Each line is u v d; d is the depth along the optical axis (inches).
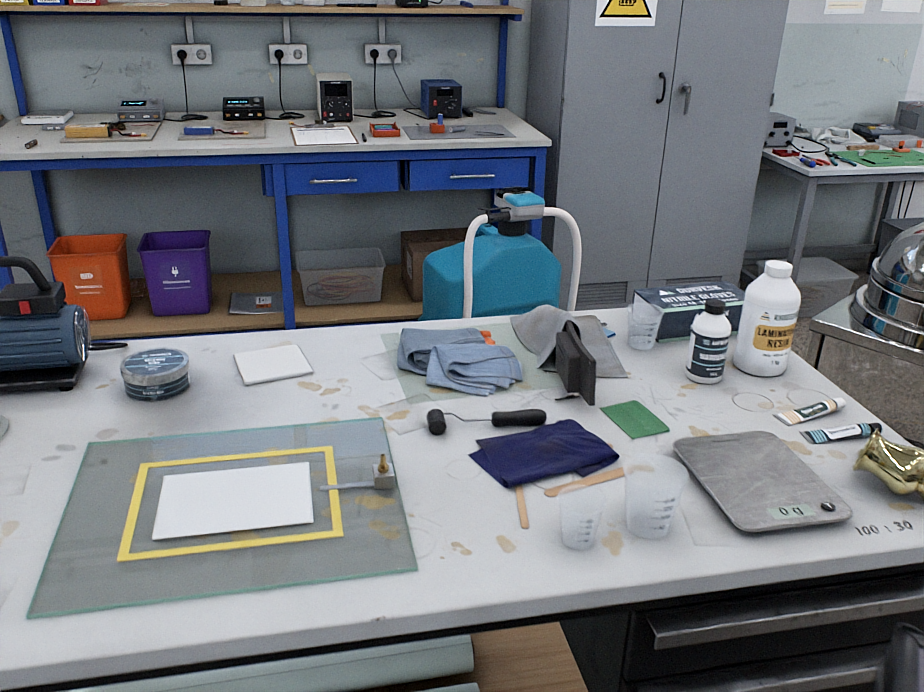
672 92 129.36
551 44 129.74
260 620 36.34
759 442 49.01
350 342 61.78
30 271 52.07
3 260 51.49
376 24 135.41
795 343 142.68
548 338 59.44
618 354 60.86
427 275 115.81
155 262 124.03
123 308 126.87
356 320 129.43
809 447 49.94
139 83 132.03
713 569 39.92
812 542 41.90
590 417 52.61
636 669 43.27
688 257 142.78
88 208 138.72
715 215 140.31
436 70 140.52
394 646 65.43
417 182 120.43
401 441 49.63
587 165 131.73
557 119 129.48
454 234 140.34
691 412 53.44
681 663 43.79
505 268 106.71
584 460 47.29
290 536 41.06
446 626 37.60
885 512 44.27
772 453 47.96
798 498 44.06
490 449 48.41
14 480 45.30
